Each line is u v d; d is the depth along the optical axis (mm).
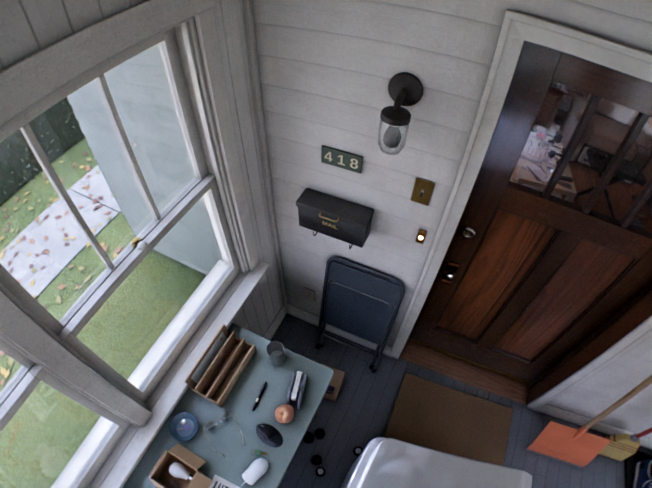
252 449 1316
